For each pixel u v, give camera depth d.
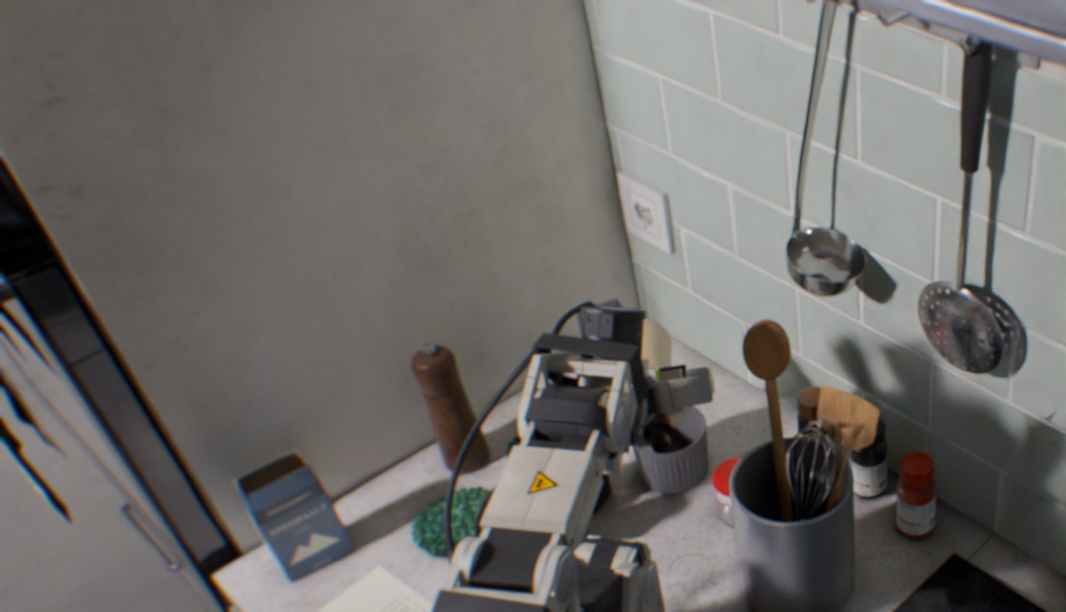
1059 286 0.972
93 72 0.909
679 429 1.325
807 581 1.090
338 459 1.263
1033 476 1.136
